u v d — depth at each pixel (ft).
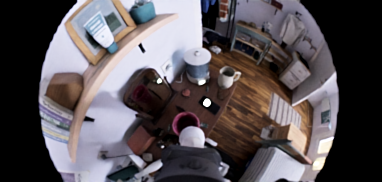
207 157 0.444
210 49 6.576
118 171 1.130
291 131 2.423
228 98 2.068
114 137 1.491
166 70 1.961
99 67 0.468
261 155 2.563
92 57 0.440
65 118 0.255
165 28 1.281
